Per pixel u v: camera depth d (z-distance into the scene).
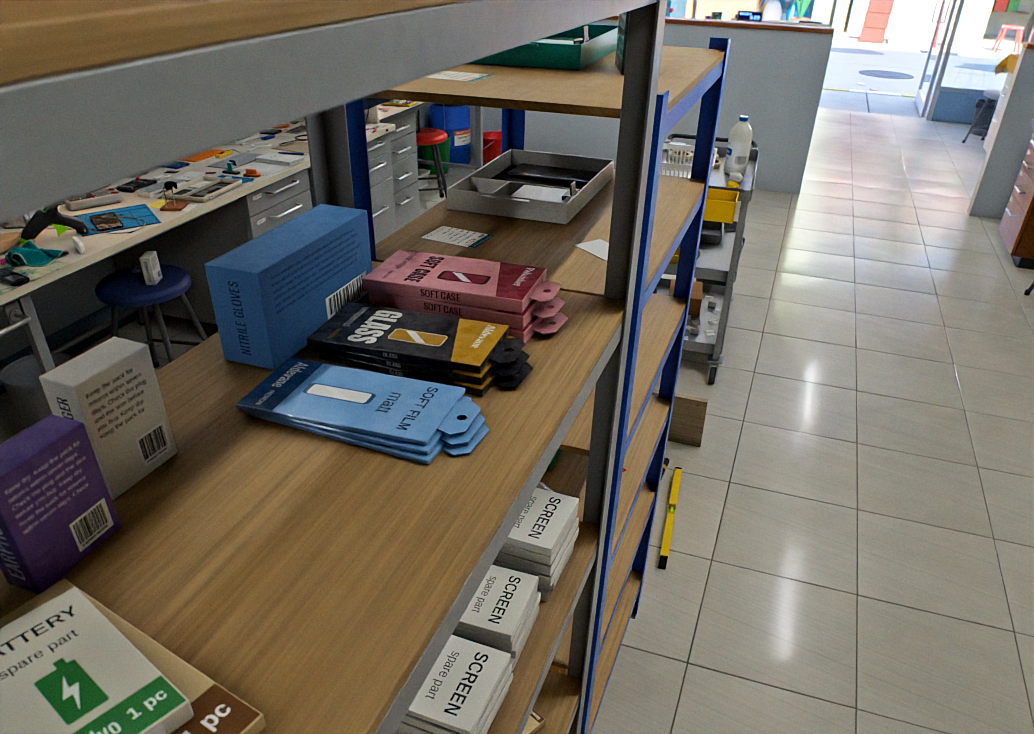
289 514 0.574
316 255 0.783
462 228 1.176
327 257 0.804
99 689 0.403
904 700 1.833
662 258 1.094
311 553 0.539
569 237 1.148
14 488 0.463
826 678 1.890
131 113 0.184
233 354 0.767
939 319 3.684
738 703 1.828
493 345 0.754
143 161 0.191
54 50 0.161
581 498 1.406
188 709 0.401
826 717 1.793
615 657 1.793
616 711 1.806
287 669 0.453
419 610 0.495
